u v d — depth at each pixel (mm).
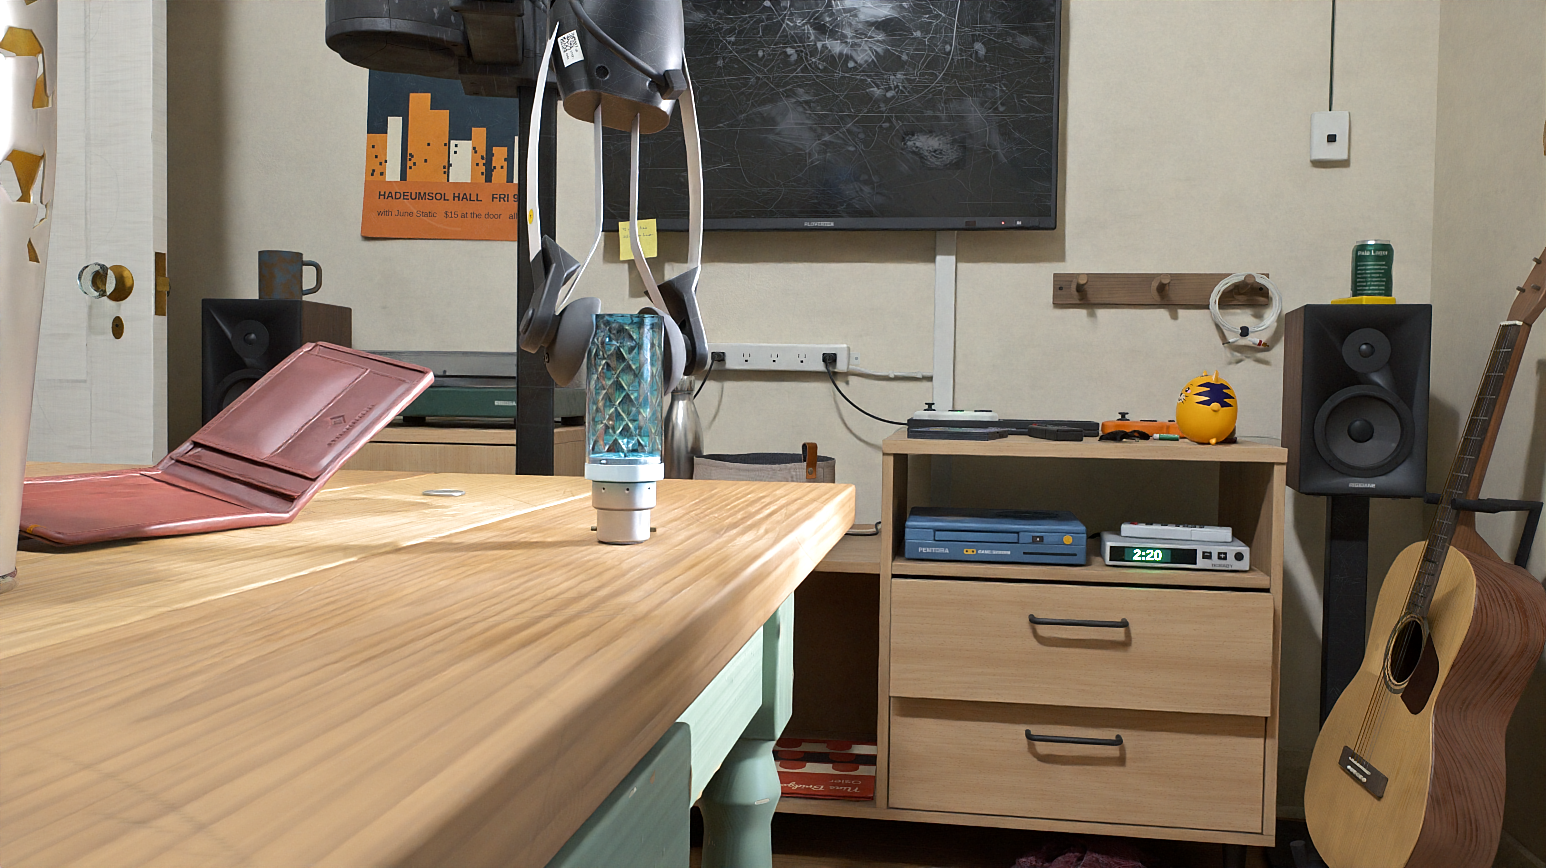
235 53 2685
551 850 243
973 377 2459
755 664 726
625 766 294
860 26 2383
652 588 404
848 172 2396
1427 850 1573
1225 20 2362
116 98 1954
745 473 2077
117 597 375
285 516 564
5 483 373
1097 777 1969
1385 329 1997
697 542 522
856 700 2461
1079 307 2422
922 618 1970
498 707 255
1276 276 2363
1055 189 2337
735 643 427
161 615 347
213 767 213
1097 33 2400
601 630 335
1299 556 2373
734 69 2425
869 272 2485
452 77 1260
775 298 2516
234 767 213
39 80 405
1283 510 1912
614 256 2566
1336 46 2333
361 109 2643
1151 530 2026
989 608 1952
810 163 2407
